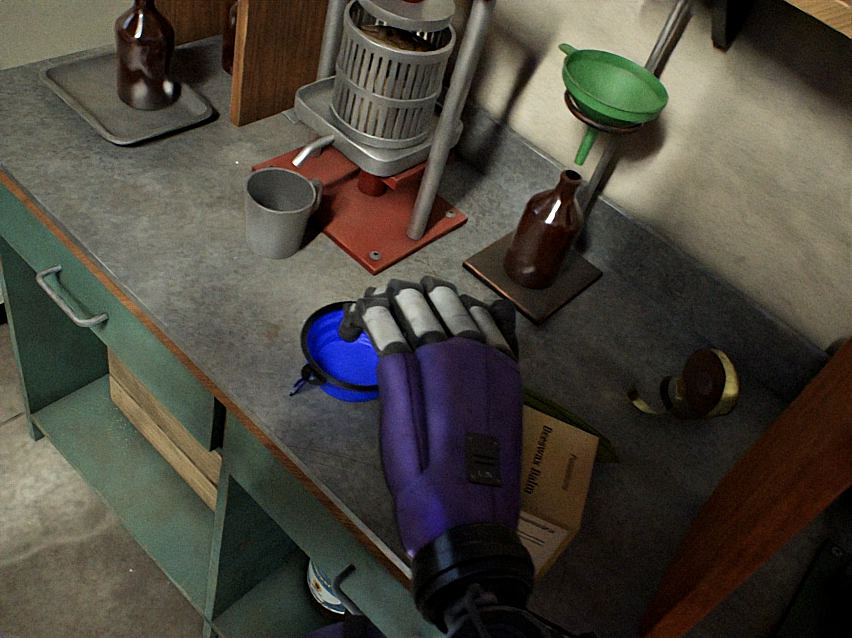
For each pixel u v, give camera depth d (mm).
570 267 1157
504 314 758
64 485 1656
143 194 1052
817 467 553
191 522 1566
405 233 1115
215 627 1447
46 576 1528
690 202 1085
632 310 1147
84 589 1530
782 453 695
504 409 651
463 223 1173
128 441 1647
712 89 997
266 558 1456
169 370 1025
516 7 1128
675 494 942
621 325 1119
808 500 568
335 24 1029
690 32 984
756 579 891
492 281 1094
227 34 1234
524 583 577
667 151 1074
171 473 1624
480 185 1256
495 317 759
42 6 1385
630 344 1098
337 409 901
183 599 1563
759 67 949
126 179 1063
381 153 1014
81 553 1573
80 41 1484
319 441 867
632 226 1142
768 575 899
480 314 730
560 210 1020
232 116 1191
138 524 1536
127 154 1096
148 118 1153
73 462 1587
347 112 1001
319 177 1149
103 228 994
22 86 1136
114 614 1513
